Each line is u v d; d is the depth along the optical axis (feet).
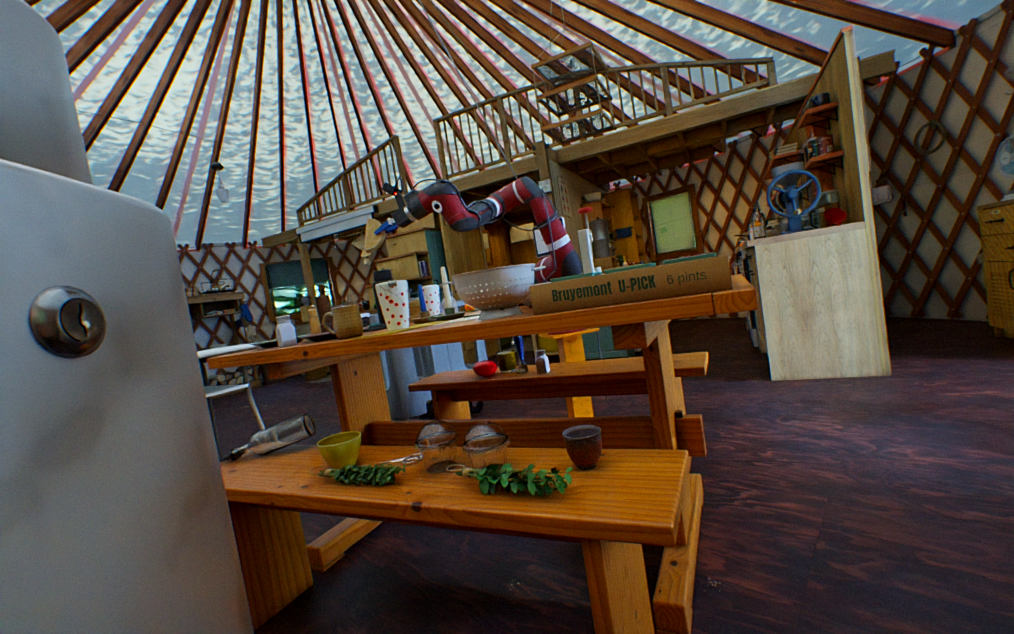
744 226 18.515
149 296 0.639
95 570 0.495
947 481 4.612
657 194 21.427
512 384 6.105
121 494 0.541
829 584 3.466
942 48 11.616
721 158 19.001
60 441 0.479
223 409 16.500
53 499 0.462
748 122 14.846
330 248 25.242
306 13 13.928
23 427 0.445
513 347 21.421
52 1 10.704
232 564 0.734
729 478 5.377
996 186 10.757
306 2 13.659
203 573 0.658
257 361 4.408
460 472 2.813
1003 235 9.002
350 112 17.789
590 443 2.716
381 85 16.881
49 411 0.472
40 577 0.438
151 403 0.610
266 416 13.837
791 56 13.270
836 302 8.522
